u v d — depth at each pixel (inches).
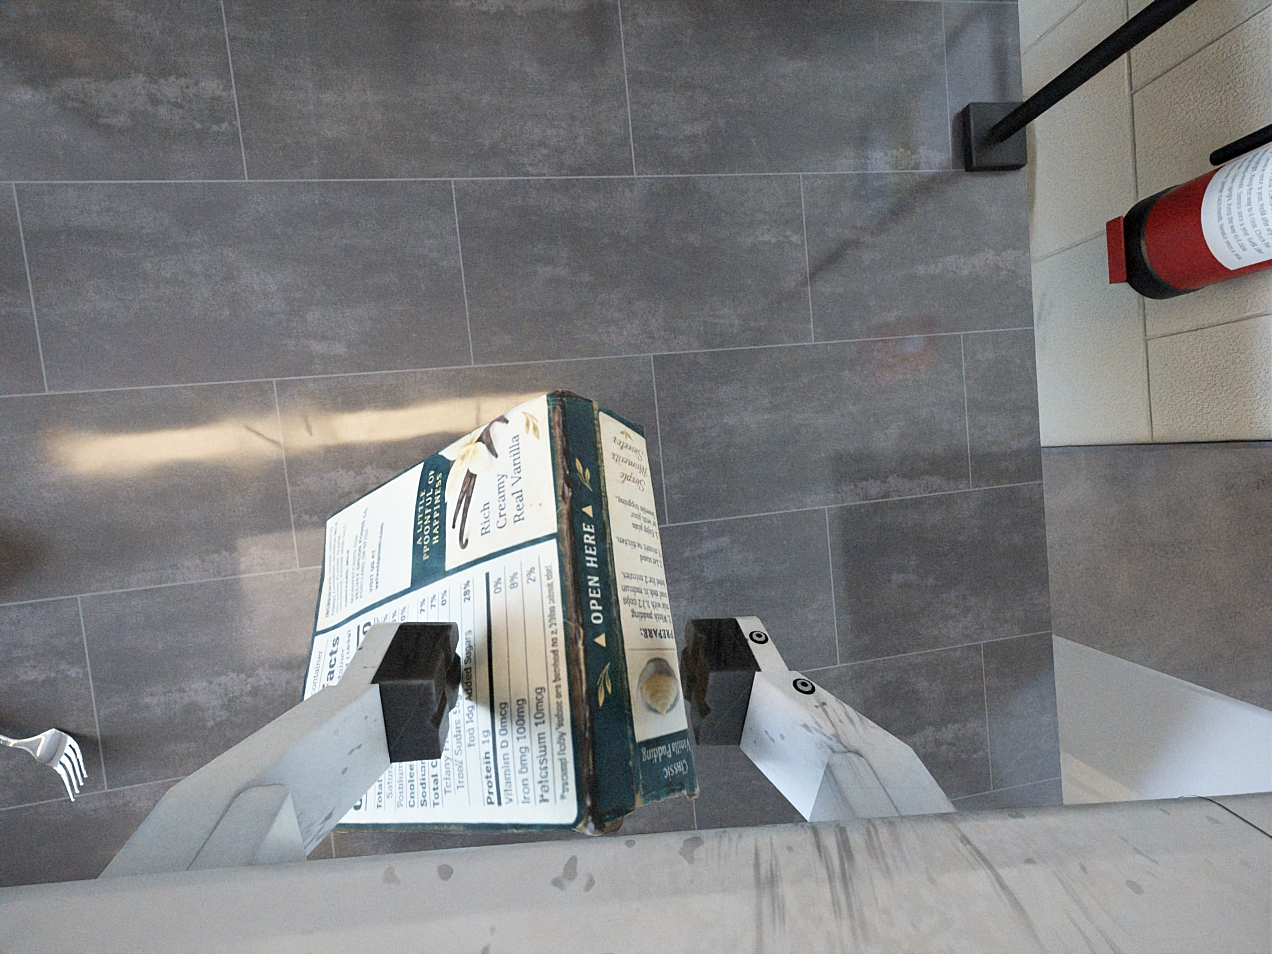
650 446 17.52
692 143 17.39
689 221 17.46
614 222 17.08
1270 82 26.30
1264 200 22.38
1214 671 64.44
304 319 15.76
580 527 3.83
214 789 2.27
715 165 17.53
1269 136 23.46
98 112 14.79
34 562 14.92
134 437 15.19
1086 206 35.42
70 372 14.89
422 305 16.26
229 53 15.23
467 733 3.69
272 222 15.54
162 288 15.17
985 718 19.85
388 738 3.17
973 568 19.56
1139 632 62.60
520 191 16.59
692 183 17.43
